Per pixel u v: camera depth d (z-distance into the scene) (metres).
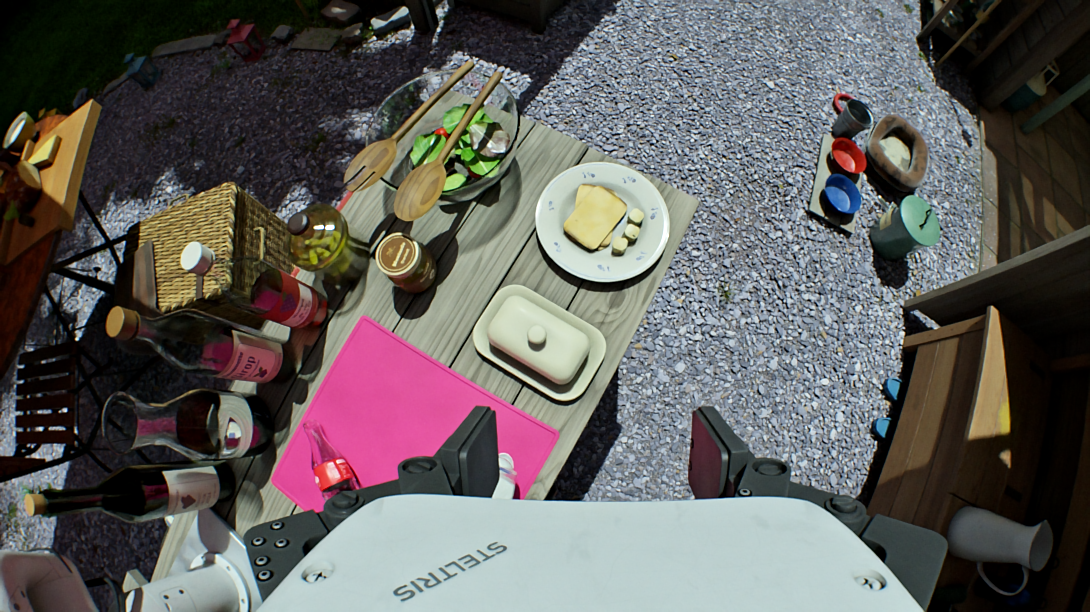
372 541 0.058
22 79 1.785
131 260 0.937
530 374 0.544
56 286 1.310
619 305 0.583
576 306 0.580
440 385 0.544
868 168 1.539
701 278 1.404
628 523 0.066
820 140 1.590
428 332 0.564
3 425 1.075
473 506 0.073
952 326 1.112
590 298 0.584
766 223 1.479
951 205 1.561
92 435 0.827
